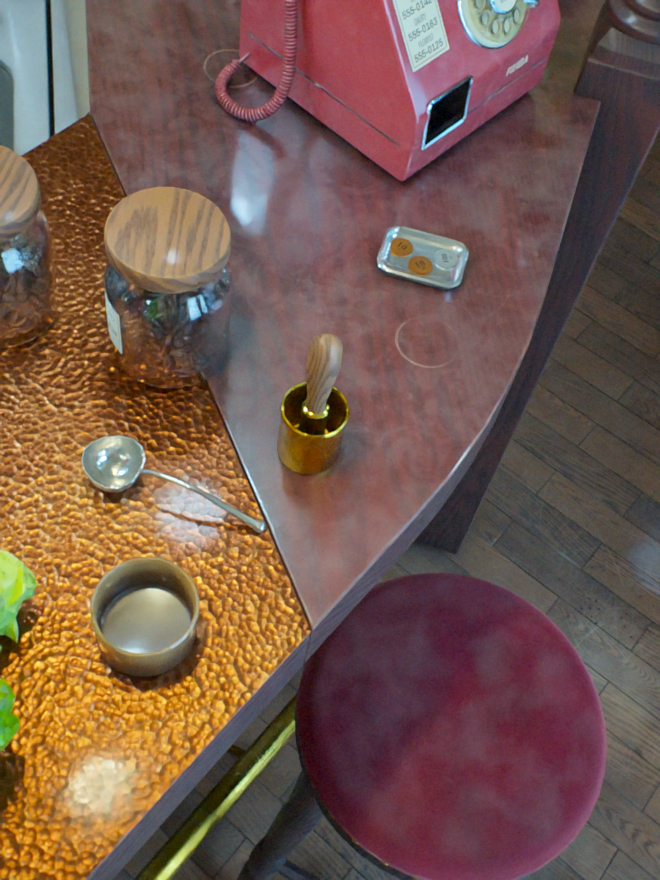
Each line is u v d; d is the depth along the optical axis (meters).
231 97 1.119
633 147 1.211
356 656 1.165
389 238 1.028
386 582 1.233
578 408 2.247
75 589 0.813
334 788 1.101
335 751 1.113
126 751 0.754
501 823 1.091
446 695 1.151
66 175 1.036
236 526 0.856
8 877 0.707
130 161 1.055
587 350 2.333
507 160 1.114
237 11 1.192
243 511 0.863
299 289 0.993
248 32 1.101
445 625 1.191
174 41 1.154
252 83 1.134
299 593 0.831
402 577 1.237
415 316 0.991
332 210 1.051
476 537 2.057
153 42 1.150
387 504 0.881
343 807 1.096
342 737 1.119
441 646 1.178
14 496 0.849
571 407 2.246
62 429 0.886
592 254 1.348
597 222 1.307
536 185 1.099
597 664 1.946
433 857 1.074
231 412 0.913
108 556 0.830
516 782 1.109
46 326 0.940
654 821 1.812
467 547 2.043
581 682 1.183
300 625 0.817
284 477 0.884
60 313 0.949
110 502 0.855
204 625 0.809
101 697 0.772
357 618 1.193
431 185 1.084
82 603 0.808
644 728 1.893
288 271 1.003
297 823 1.312
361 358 0.959
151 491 0.864
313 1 1.012
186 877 1.686
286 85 1.067
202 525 0.853
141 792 0.741
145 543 0.839
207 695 0.781
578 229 1.324
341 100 1.062
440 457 0.911
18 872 0.709
